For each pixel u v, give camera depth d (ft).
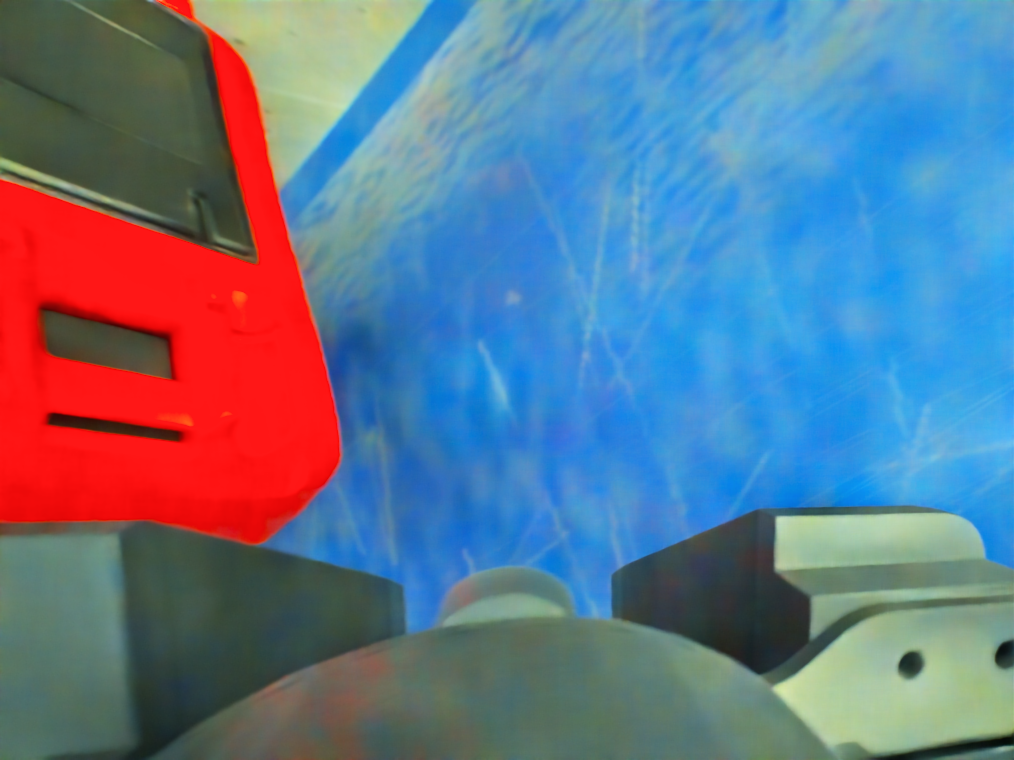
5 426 0.384
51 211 0.441
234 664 0.242
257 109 0.604
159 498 0.452
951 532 0.279
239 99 0.581
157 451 0.436
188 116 0.542
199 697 0.224
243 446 0.469
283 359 0.488
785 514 0.255
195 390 0.450
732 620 0.294
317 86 0.685
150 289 0.458
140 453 0.429
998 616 0.238
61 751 0.189
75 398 0.404
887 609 0.224
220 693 0.235
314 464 0.507
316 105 0.700
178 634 0.214
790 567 0.255
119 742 0.193
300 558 0.287
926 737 0.237
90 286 0.433
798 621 0.232
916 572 0.259
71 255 0.433
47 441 0.399
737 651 0.292
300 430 0.483
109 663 0.188
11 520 0.422
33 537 0.179
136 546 0.194
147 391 0.432
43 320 0.427
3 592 0.179
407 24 0.659
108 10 0.528
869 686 0.224
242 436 0.471
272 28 0.633
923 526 0.273
